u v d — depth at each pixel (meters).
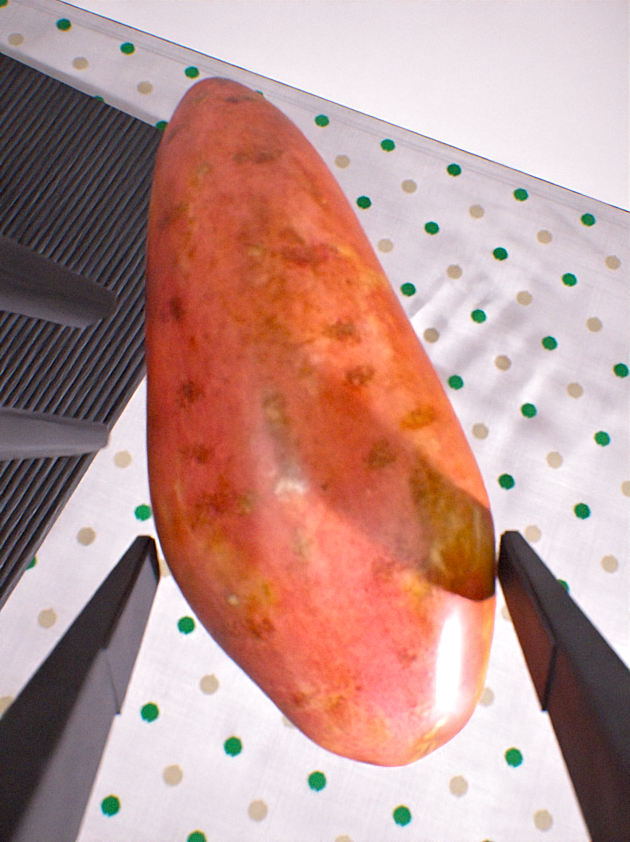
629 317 0.384
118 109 0.394
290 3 0.354
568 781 0.320
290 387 0.161
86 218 0.375
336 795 0.313
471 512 0.167
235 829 0.307
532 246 0.392
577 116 0.353
